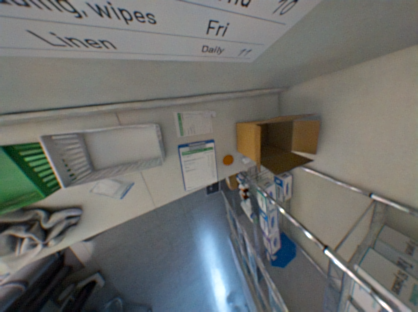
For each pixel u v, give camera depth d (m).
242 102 0.595
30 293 0.819
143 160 0.438
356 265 0.278
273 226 0.691
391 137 0.354
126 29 0.091
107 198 0.413
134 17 0.082
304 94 0.566
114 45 0.105
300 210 0.782
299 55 0.220
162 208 1.382
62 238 0.353
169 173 0.494
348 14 0.128
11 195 0.315
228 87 0.385
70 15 0.073
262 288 1.012
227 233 1.934
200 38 0.116
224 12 0.091
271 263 0.777
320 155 0.567
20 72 0.127
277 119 0.384
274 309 0.818
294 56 0.220
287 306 0.636
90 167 0.367
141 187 0.455
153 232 1.384
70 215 0.373
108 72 0.159
